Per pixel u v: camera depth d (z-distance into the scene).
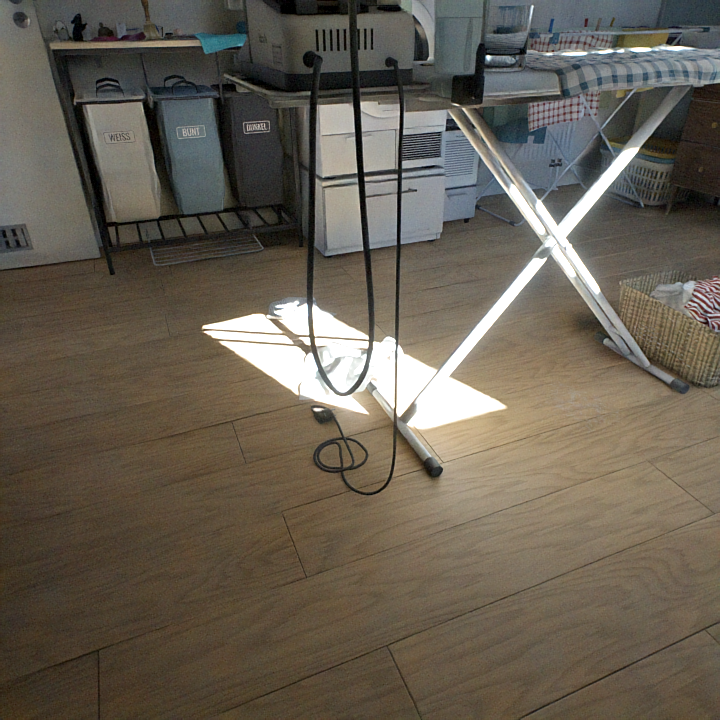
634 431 1.523
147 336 2.018
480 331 1.470
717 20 3.111
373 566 1.158
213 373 1.800
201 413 1.617
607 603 1.079
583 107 2.894
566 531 1.231
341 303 2.233
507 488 1.345
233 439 1.515
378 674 0.968
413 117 2.473
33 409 1.645
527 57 1.251
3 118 2.296
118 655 1.004
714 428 1.530
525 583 1.119
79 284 2.427
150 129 2.678
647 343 1.882
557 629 1.035
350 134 2.404
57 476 1.401
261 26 0.928
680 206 3.294
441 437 1.511
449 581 1.125
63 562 1.178
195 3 2.514
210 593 1.109
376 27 0.860
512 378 1.753
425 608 1.074
